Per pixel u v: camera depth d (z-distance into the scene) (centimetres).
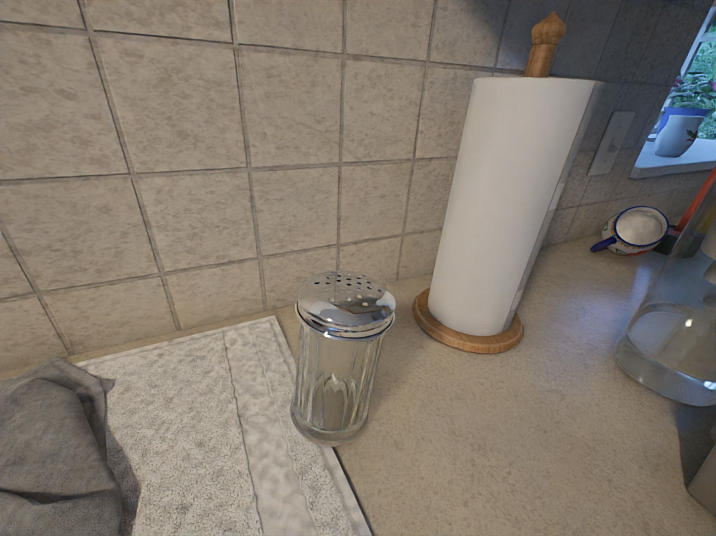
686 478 27.3
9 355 33.6
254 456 27.0
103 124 28.1
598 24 46.2
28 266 30.6
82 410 28.8
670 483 26.9
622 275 58.7
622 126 59.3
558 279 56.5
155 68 27.8
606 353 40.4
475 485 26.1
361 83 35.9
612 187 68.8
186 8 26.8
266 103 32.7
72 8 24.1
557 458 28.3
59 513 20.6
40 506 20.5
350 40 33.3
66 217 30.1
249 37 29.6
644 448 29.5
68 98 26.3
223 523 22.8
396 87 37.8
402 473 26.7
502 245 34.0
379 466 27.1
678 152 82.0
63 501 21.1
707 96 118.1
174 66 28.3
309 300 22.6
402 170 43.7
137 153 30.1
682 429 31.4
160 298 37.7
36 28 23.8
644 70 55.3
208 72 29.5
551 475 27.0
